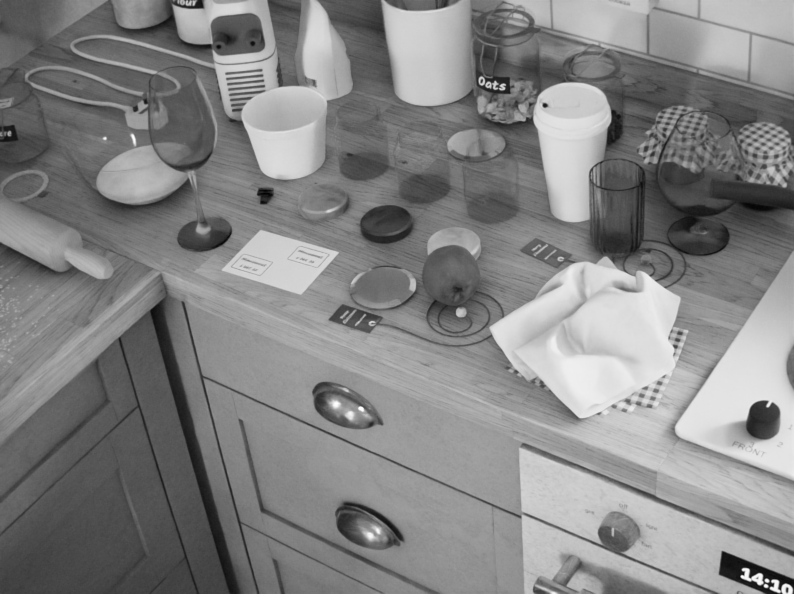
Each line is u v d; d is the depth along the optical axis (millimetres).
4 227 1703
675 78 1815
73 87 2048
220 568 2061
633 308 1444
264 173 1812
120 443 1769
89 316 1619
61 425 1671
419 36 1829
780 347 1458
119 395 1739
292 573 2005
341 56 1913
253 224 1730
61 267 1677
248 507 1945
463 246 1636
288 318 1583
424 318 1562
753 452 1345
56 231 1664
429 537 1725
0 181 1867
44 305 1643
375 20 2078
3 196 1746
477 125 1857
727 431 1371
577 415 1401
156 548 1905
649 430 1395
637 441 1385
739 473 1336
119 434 1762
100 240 1735
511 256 1633
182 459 1896
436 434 1571
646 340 1454
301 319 1580
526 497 1501
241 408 1793
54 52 2145
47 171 1874
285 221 1728
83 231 1754
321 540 1882
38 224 1680
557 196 1653
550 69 1936
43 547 1707
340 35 2086
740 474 1335
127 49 2123
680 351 1478
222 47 1806
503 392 1459
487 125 1855
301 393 1686
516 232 1668
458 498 1621
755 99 1757
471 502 1610
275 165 1782
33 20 2633
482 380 1476
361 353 1528
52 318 1623
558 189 1644
